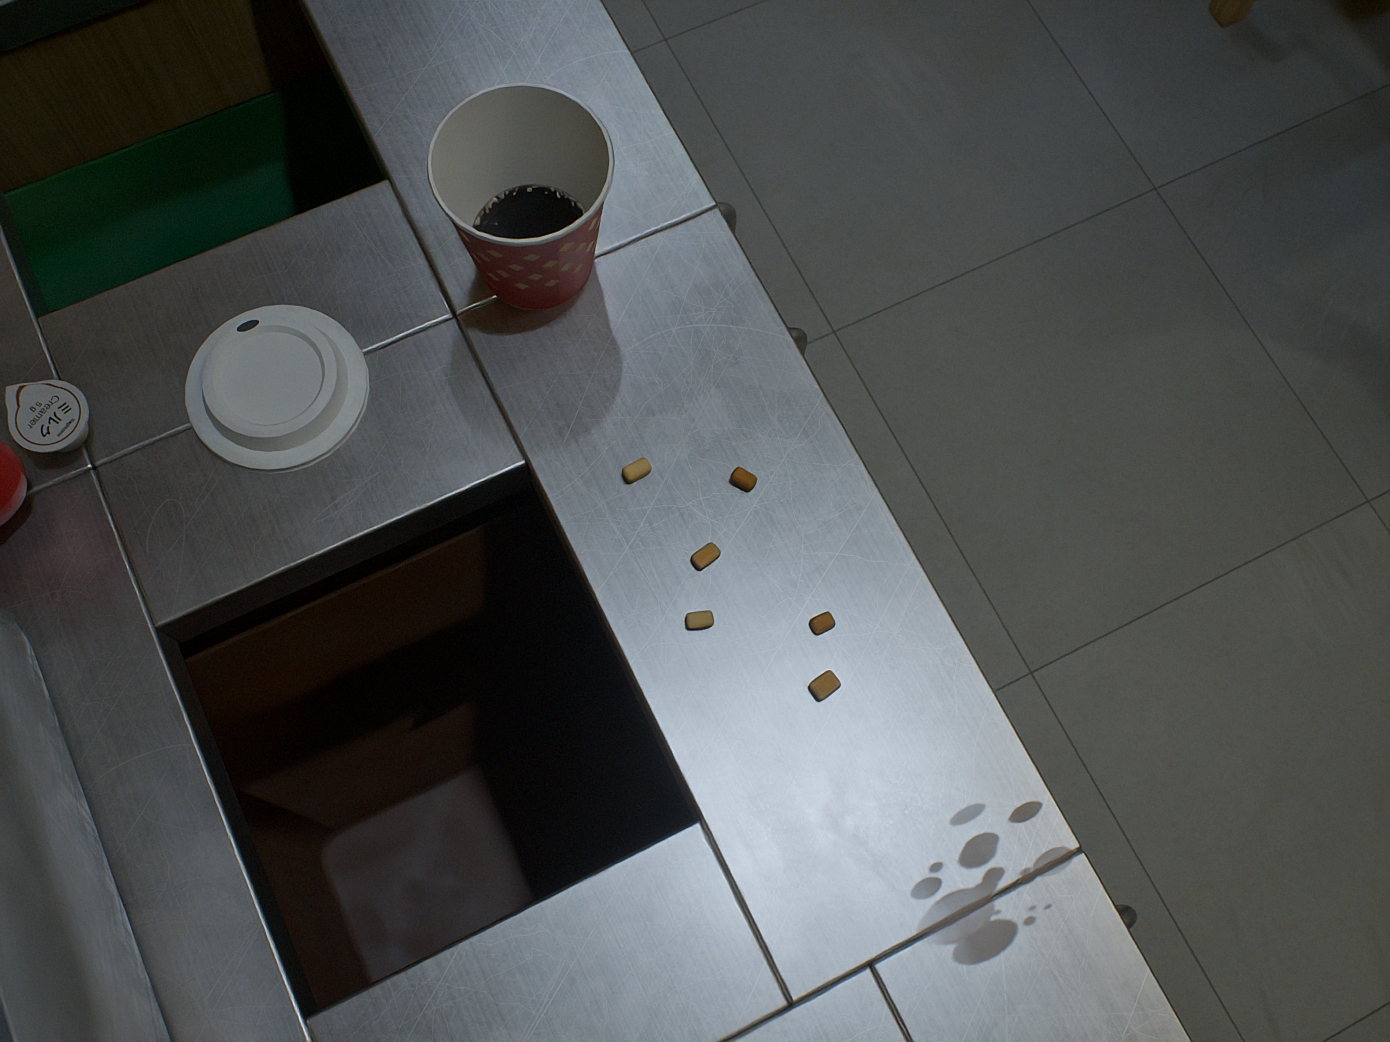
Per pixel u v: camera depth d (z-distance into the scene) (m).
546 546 0.844
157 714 0.543
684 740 0.546
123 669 0.548
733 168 1.615
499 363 0.597
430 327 0.602
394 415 0.587
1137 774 1.400
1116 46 1.690
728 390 0.596
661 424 0.590
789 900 0.528
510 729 1.226
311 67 0.887
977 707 0.555
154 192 0.885
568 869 1.248
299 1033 0.507
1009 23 1.696
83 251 0.903
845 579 0.570
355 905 1.231
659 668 0.555
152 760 0.537
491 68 0.646
